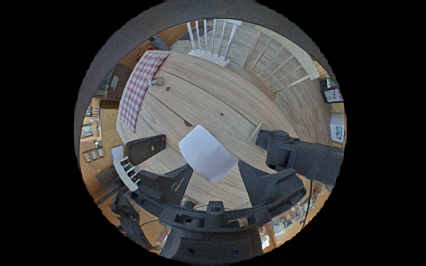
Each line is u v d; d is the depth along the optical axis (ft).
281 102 2.664
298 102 2.403
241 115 0.757
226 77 0.715
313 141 2.353
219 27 2.159
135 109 0.900
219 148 0.298
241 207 3.885
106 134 1.702
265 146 0.527
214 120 0.798
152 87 0.838
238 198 0.918
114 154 3.064
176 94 0.809
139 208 2.968
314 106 1.994
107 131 1.750
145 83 0.809
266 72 2.539
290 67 2.044
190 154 0.301
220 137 0.814
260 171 0.209
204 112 0.799
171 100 0.827
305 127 2.480
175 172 0.234
